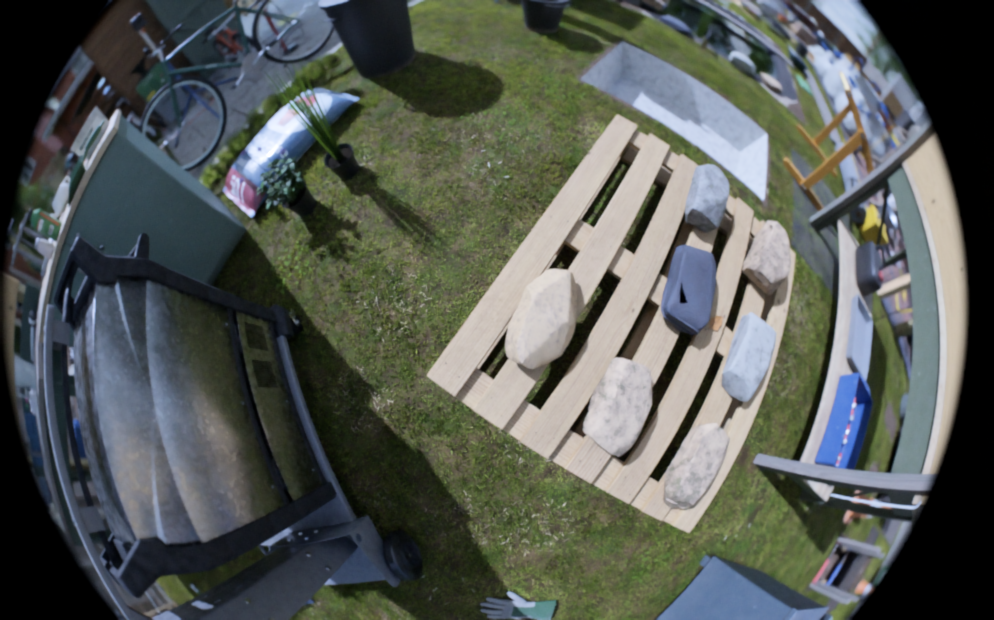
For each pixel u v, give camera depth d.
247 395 0.598
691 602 0.547
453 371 0.806
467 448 0.889
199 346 0.490
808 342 0.874
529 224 1.050
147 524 0.162
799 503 0.684
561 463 0.755
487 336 0.824
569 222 0.891
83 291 0.215
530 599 0.735
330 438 0.901
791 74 1.481
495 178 1.100
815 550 0.541
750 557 0.658
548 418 0.766
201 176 1.218
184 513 0.249
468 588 0.756
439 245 1.045
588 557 0.770
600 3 1.544
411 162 1.138
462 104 1.211
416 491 0.859
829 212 0.846
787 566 0.573
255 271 1.064
